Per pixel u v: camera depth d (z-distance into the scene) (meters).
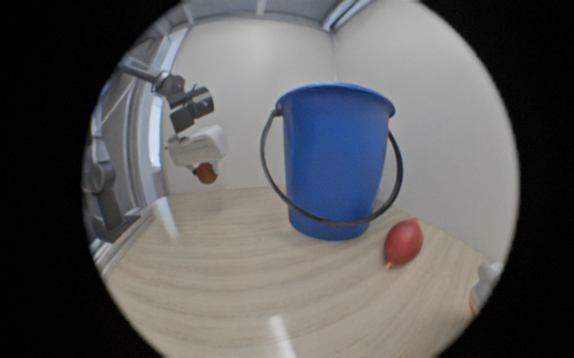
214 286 0.118
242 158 0.519
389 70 0.272
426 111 0.214
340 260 0.187
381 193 0.430
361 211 0.220
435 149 0.218
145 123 0.407
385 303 0.096
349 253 0.201
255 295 0.121
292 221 0.283
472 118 0.085
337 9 0.301
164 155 0.369
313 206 0.227
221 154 0.247
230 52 0.336
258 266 0.172
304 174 0.219
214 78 0.363
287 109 0.213
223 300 0.102
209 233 0.231
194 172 0.294
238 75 0.399
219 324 0.068
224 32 0.264
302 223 0.254
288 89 0.497
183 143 0.211
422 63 0.149
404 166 0.329
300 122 0.197
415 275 0.120
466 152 0.128
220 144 0.239
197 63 0.294
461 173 0.151
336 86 0.149
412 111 0.258
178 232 0.206
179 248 0.163
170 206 0.314
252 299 0.114
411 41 0.128
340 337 0.067
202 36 0.223
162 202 0.331
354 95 0.153
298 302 0.117
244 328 0.073
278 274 0.161
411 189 0.310
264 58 0.406
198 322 0.059
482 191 0.090
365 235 0.247
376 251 0.196
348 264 0.177
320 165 0.200
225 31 0.263
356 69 0.411
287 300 0.119
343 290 0.131
